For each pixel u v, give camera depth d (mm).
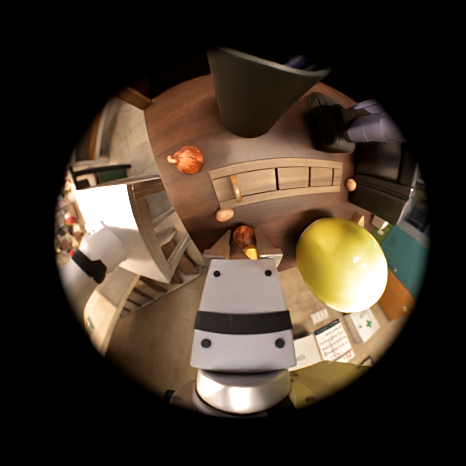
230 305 53
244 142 85
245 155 95
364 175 78
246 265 81
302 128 71
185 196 116
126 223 133
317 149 84
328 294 79
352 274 59
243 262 84
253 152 93
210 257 95
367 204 90
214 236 160
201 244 167
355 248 65
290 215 149
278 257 96
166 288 1232
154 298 1048
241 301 55
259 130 63
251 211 140
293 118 64
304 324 613
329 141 59
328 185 100
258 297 57
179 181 103
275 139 83
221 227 151
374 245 52
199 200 122
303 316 688
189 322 810
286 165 86
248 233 130
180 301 1072
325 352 285
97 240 88
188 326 762
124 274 464
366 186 82
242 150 91
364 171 75
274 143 87
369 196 82
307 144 84
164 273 267
